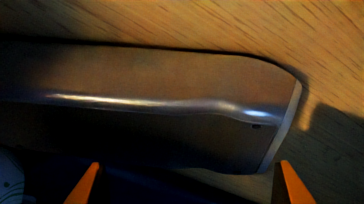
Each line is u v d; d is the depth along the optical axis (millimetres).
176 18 165
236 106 161
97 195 137
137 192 287
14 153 277
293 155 261
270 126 165
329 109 213
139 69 166
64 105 165
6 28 176
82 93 163
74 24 172
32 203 319
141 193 288
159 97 162
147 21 168
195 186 298
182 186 291
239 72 167
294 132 236
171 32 173
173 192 287
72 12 166
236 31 169
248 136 173
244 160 193
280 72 170
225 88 164
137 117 168
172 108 162
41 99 164
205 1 156
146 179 275
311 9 155
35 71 166
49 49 171
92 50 171
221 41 175
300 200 129
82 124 177
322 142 244
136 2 159
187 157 198
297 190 133
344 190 307
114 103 163
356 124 224
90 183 139
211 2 157
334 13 156
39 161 261
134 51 171
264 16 161
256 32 169
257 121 163
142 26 171
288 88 168
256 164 196
